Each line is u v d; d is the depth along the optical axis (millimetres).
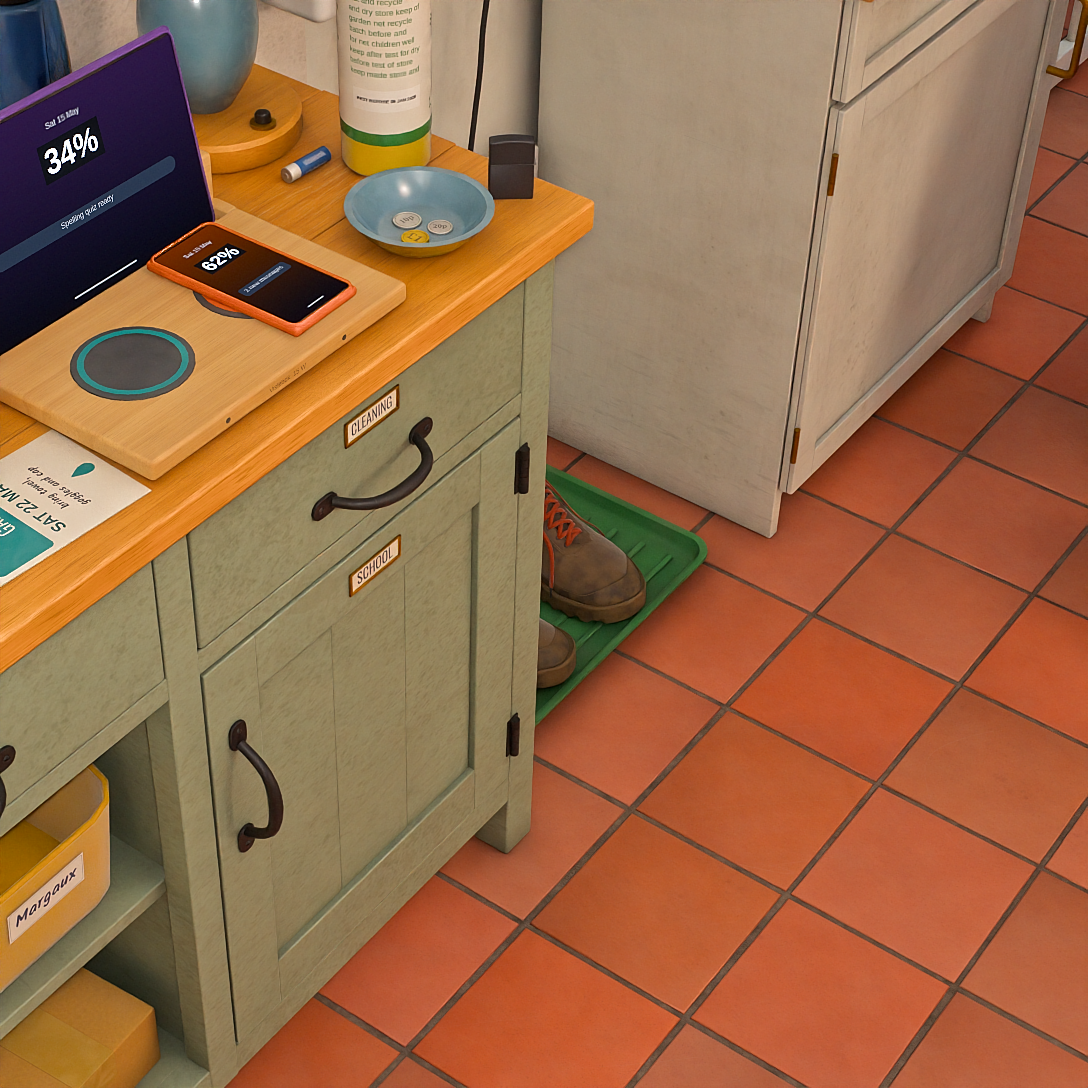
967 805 2412
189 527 1537
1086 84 3677
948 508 2806
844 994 2208
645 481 2826
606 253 2653
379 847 2079
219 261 1695
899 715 2515
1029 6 2707
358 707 1928
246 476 1570
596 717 2496
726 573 2697
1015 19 2684
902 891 2314
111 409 1566
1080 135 3545
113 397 1574
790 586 2680
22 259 1615
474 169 1873
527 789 2305
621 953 2238
